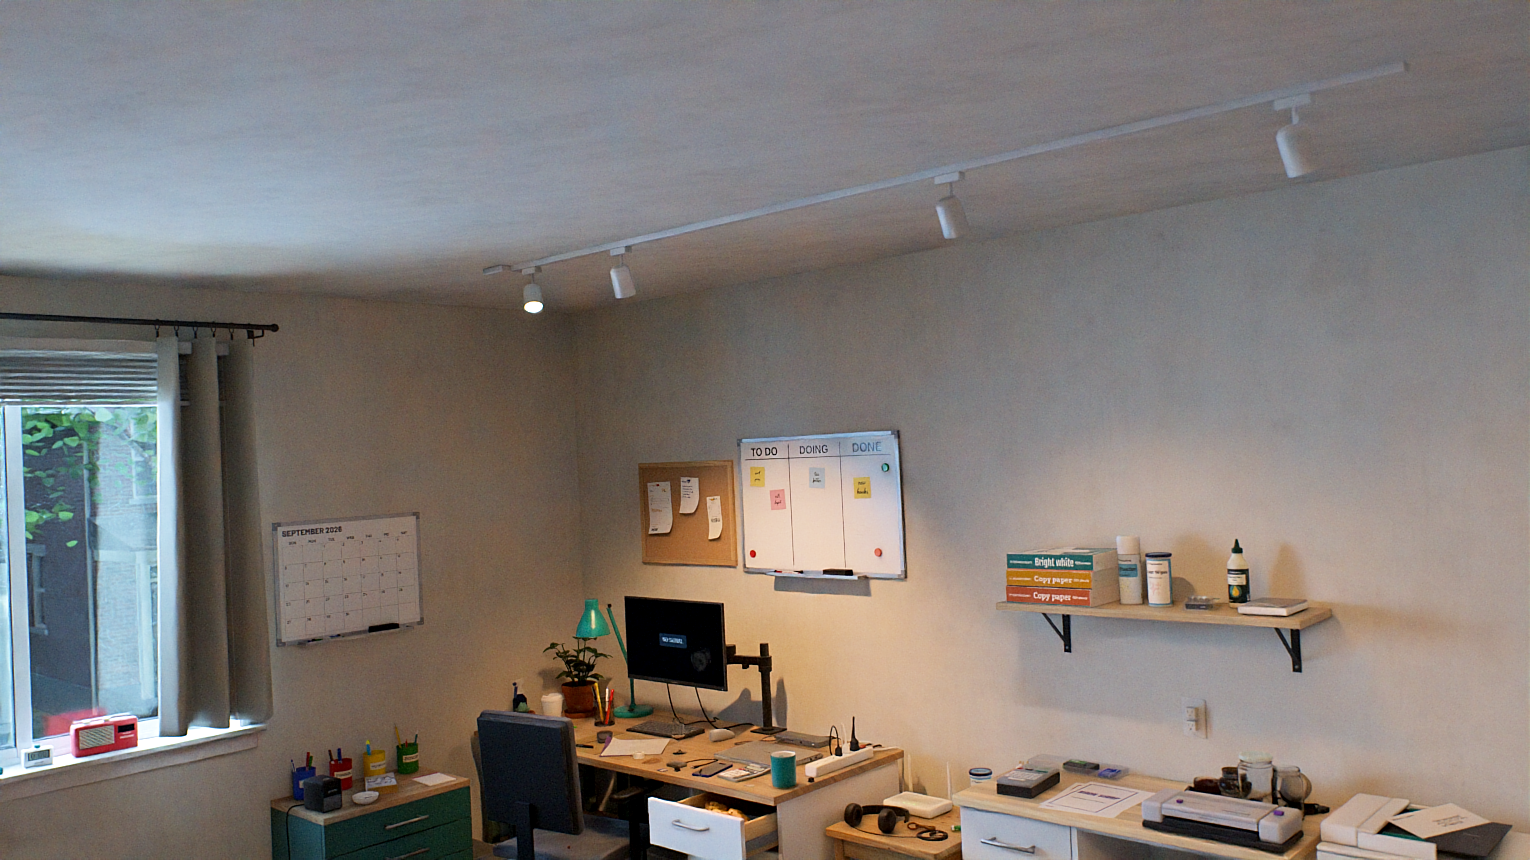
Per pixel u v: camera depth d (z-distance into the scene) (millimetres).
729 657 4573
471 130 2390
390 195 2928
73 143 2351
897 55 2050
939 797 4150
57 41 1804
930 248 4105
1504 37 2104
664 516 5041
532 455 5258
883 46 2000
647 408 5118
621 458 5237
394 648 4727
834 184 3034
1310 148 2327
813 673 4523
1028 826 3393
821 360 4469
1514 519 2983
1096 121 2542
